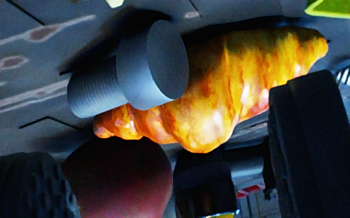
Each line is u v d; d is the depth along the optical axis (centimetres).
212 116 28.5
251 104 29.7
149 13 25.4
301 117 8.3
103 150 38.7
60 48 26.7
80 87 27.7
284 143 8.2
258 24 30.0
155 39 24.8
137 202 37.3
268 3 27.9
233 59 28.4
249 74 28.8
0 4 21.6
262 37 28.9
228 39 28.7
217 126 28.9
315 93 8.5
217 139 29.8
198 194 51.2
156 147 39.6
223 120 28.8
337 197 7.4
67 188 11.0
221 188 51.6
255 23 29.8
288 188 8.5
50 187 10.1
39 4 22.6
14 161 9.6
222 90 28.2
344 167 7.6
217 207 51.0
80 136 40.9
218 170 52.1
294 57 29.6
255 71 28.8
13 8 22.1
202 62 28.3
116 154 38.3
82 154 39.2
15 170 9.3
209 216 50.8
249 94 29.3
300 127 8.2
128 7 24.6
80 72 28.3
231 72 28.4
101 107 27.6
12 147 39.3
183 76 26.0
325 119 8.1
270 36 29.0
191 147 29.7
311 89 8.6
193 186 51.7
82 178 38.1
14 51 25.8
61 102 33.5
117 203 37.2
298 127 8.2
